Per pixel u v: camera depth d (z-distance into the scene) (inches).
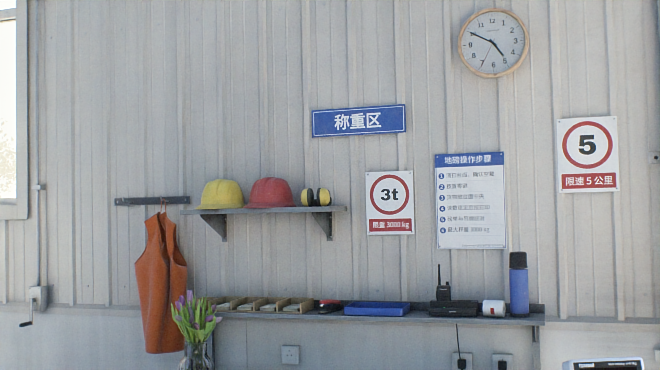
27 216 144.87
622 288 108.69
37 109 143.44
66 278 142.33
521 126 114.78
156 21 137.23
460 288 117.20
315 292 125.26
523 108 114.75
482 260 116.18
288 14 128.39
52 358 142.22
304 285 125.98
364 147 123.09
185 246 133.44
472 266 116.67
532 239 113.75
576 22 112.47
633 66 109.59
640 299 108.36
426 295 118.97
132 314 135.93
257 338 127.96
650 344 107.18
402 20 121.53
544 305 111.56
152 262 129.11
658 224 107.84
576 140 111.33
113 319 137.82
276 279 127.70
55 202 143.69
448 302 111.82
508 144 115.32
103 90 140.00
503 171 114.80
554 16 113.01
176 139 135.08
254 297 126.57
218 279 131.43
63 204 143.04
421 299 119.22
